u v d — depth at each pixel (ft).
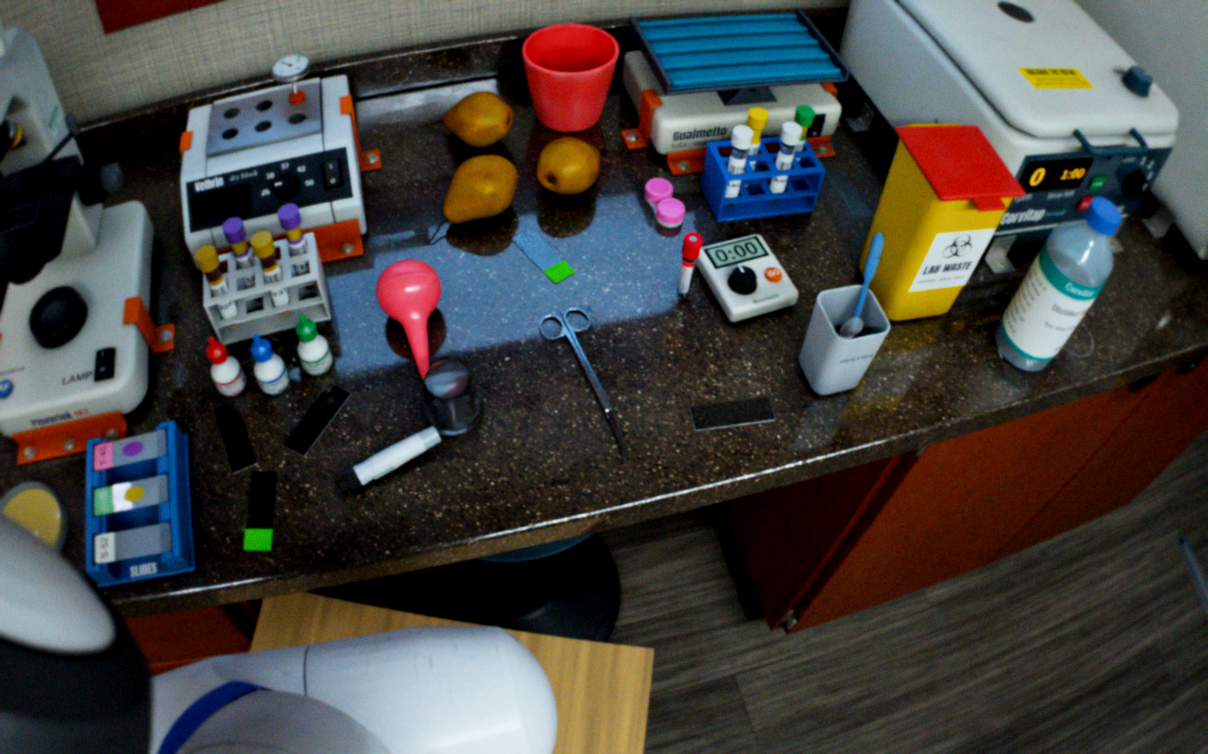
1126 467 4.343
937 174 2.285
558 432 2.444
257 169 2.642
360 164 2.989
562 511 2.304
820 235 2.959
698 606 5.206
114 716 0.427
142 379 2.353
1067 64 2.666
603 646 2.662
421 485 2.322
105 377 2.239
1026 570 5.403
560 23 3.328
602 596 5.134
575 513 2.303
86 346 2.309
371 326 2.621
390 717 1.300
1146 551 5.493
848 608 4.637
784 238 2.937
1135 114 2.542
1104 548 5.507
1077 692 4.864
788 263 2.870
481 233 2.868
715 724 4.768
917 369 2.645
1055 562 5.440
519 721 1.350
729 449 2.443
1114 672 4.936
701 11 3.450
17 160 2.127
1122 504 5.192
